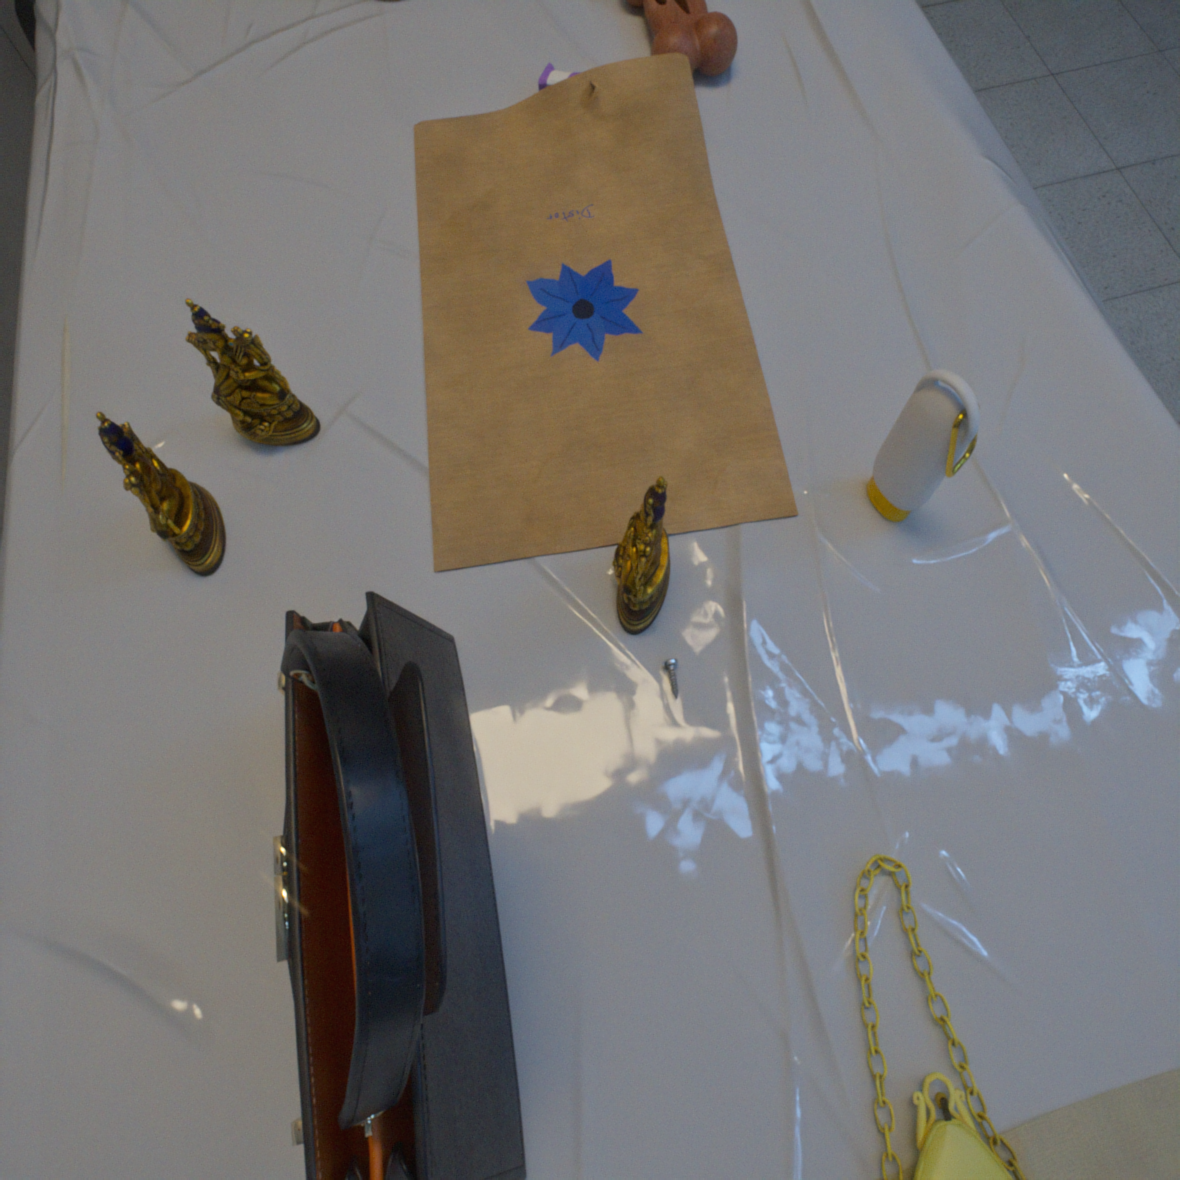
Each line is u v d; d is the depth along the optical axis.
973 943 0.378
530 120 0.611
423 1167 0.234
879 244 0.564
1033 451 0.490
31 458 0.502
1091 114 1.714
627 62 0.596
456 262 0.558
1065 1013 0.366
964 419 0.385
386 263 0.561
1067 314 0.513
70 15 0.639
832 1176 0.341
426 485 0.485
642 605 0.425
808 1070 0.357
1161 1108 0.350
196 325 0.417
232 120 0.623
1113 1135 0.346
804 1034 0.363
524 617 0.449
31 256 0.577
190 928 0.383
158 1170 0.339
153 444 0.497
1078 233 1.571
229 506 0.480
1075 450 0.486
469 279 0.552
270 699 0.430
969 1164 0.326
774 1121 0.349
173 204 0.583
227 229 0.575
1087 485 0.477
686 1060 0.359
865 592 0.454
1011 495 0.478
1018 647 0.439
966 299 0.537
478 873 0.363
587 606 0.451
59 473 0.493
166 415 0.506
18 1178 0.334
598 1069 0.358
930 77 0.617
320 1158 0.240
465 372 0.519
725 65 0.621
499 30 0.667
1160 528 0.459
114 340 0.531
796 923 0.381
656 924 0.383
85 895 0.388
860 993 0.370
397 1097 0.226
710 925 0.382
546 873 0.393
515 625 0.447
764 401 0.505
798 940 0.378
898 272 0.553
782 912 0.384
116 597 0.455
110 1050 0.359
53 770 0.414
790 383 0.516
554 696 0.430
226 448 0.497
